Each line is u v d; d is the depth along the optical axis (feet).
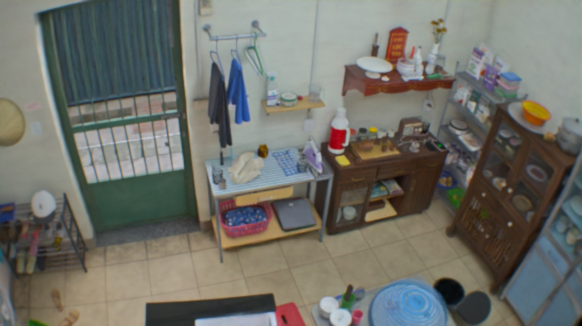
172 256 11.246
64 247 9.907
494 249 10.421
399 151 11.158
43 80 7.846
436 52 10.314
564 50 8.334
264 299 6.958
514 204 9.548
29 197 9.405
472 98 11.241
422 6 9.926
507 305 10.157
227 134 9.165
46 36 7.788
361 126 11.751
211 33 8.674
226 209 11.585
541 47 9.184
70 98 16.912
